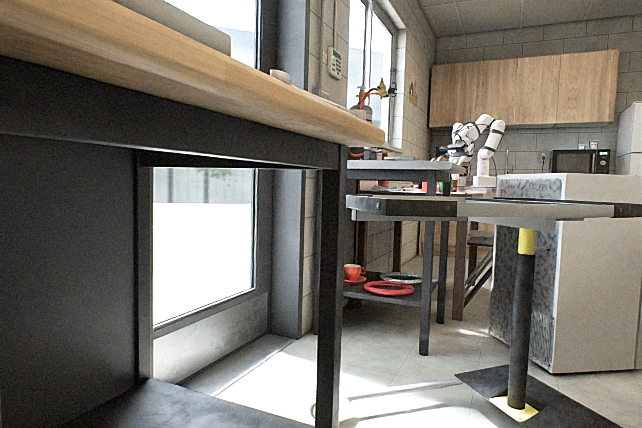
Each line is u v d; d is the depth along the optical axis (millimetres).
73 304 923
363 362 1848
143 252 1077
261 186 2003
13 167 796
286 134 629
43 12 229
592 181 1716
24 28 229
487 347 2065
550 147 4649
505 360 1915
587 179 1711
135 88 369
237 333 1888
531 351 1936
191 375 1623
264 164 901
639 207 1145
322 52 2112
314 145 720
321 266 852
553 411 1237
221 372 1698
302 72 1993
